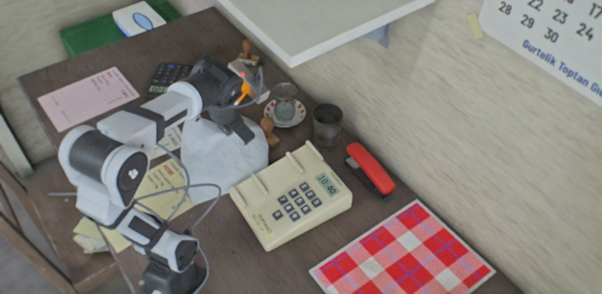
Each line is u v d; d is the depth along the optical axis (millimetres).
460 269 1012
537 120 783
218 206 1113
